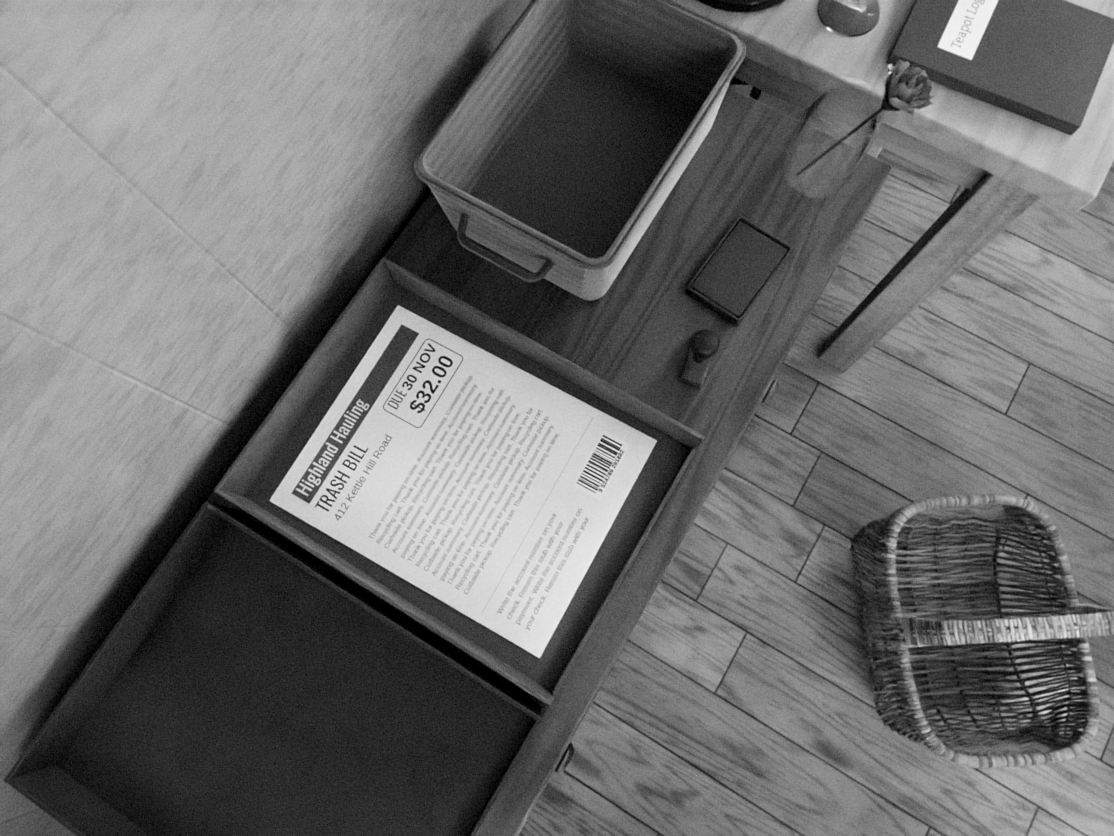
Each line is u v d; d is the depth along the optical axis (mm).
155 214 476
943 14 832
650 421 672
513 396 699
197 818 614
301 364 737
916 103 616
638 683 1389
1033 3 834
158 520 657
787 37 847
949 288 1577
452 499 675
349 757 623
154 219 477
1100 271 1580
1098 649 1389
